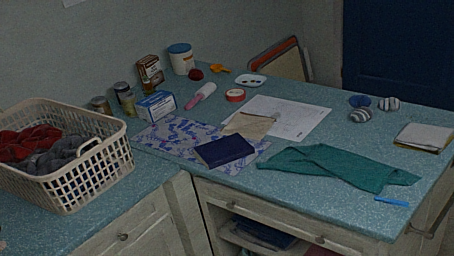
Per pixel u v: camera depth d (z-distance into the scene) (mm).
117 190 1654
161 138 1899
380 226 1386
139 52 2292
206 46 2658
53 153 1673
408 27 2979
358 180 1540
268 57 3144
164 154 1806
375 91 3414
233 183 1627
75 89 2079
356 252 1491
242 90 2099
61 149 1668
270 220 1651
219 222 2033
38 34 1860
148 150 1839
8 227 1553
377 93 3416
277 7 3071
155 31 2327
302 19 3361
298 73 3394
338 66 3441
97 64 2125
